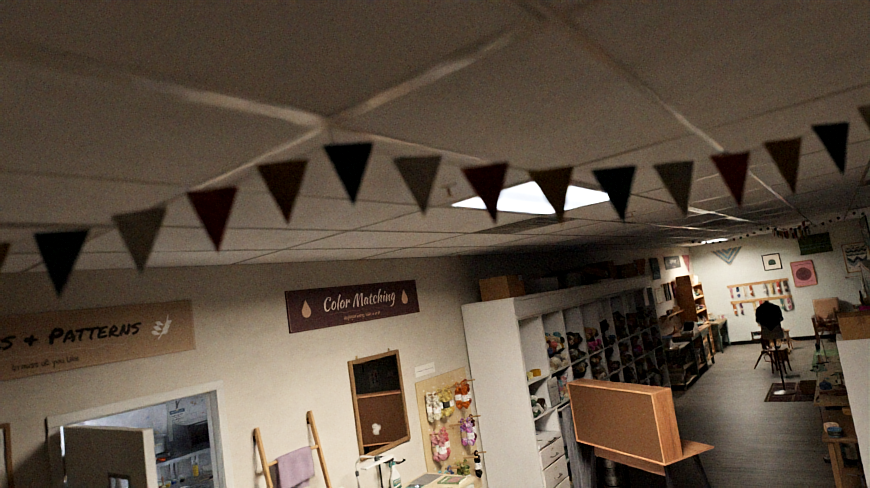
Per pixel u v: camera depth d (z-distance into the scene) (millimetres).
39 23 731
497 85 1225
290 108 1158
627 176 1393
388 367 4743
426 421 4991
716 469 6062
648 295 9289
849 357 3954
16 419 2620
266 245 3111
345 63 996
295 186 1282
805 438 6568
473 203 2718
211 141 1304
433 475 4728
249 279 3831
